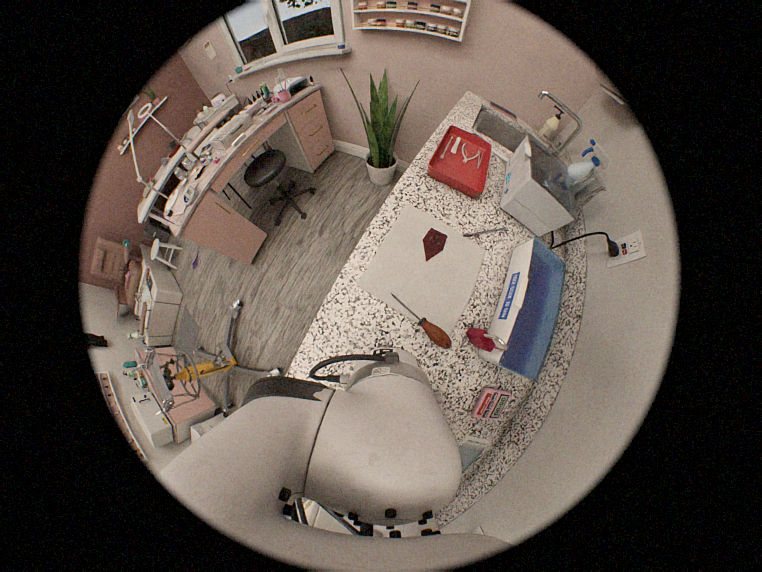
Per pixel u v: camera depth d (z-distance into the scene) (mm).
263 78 697
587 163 192
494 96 463
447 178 332
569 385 173
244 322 1152
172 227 509
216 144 560
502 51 212
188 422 524
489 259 323
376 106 655
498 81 373
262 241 1223
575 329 218
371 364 127
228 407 909
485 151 382
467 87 496
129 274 635
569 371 192
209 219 678
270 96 731
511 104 446
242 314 1165
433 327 273
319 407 65
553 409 175
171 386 413
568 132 318
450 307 302
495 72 337
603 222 195
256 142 670
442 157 368
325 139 1206
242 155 650
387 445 51
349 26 297
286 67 605
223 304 1177
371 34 345
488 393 251
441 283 311
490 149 351
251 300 1189
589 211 250
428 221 335
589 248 242
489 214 344
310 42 407
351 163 1439
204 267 1245
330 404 69
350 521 123
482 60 311
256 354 1104
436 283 311
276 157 852
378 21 243
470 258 320
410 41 350
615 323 122
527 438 176
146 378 416
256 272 1235
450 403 267
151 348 363
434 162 366
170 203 525
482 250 324
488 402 248
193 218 569
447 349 289
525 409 236
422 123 865
